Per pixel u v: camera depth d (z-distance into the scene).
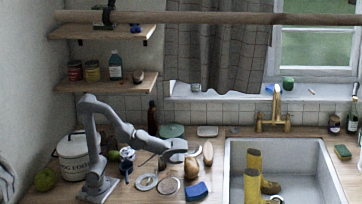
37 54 1.639
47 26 1.723
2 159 1.301
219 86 1.031
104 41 1.945
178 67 1.051
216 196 1.559
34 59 1.615
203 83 1.014
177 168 1.727
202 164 1.758
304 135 2.011
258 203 1.738
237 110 2.067
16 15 1.476
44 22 1.695
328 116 2.089
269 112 2.075
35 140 1.633
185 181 1.643
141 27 1.850
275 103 1.997
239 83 1.073
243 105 2.058
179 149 1.552
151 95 2.030
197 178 1.664
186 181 1.643
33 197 1.532
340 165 1.772
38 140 1.658
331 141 1.962
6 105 1.419
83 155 1.599
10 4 1.435
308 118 2.090
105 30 1.790
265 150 1.989
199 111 2.063
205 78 1.014
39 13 1.650
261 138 1.991
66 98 1.932
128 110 2.055
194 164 1.663
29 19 1.570
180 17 0.613
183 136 1.930
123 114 2.059
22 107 1.528
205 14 0.617
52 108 1.783
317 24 0.623
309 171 2.030
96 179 1.499
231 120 2.084
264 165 2.013
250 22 0.618
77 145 1.631
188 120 2.078
